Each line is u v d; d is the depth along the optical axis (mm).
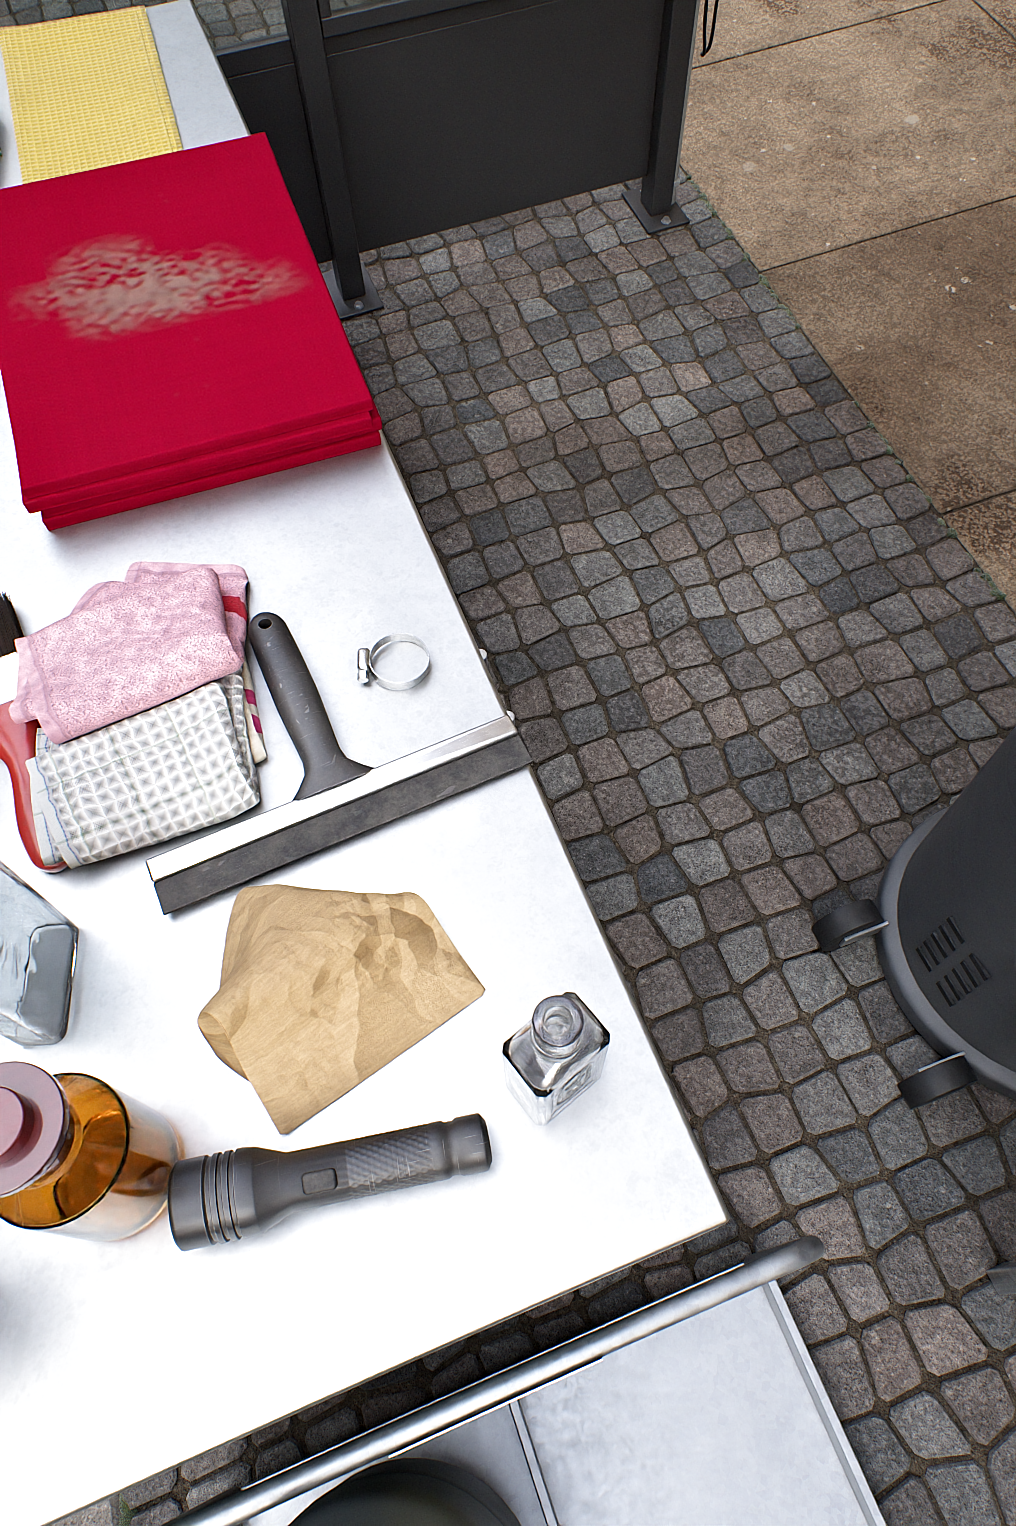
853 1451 1227
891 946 1496
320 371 809
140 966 636
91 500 789
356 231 2154
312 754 681
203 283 859
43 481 762
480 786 688
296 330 831
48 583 775
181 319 840
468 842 670
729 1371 1303
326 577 772
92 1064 609
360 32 1851
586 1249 558
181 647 679
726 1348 1314
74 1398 532
